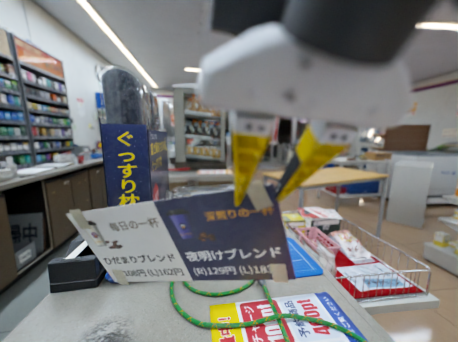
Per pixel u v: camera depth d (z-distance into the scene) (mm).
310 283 455
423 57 4240
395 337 1202
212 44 3636
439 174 3338
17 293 1508
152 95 811
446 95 5311
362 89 114
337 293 428
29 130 2064
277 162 7969
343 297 417
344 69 105
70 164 2234
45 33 2758
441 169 3327
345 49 85
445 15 2827
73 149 2746
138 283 450
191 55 4148
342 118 128
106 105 578
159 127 889
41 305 397
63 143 2548
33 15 2583
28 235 1804
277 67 102
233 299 408
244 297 414
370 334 343
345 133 141
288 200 3676
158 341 326
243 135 157
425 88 5762
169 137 7431
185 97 2098
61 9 2743
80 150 3059
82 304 396
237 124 129
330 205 3429
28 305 1403
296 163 171
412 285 741
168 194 571
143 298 409
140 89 624
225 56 104
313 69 104
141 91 610
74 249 480
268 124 131
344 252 943
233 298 411
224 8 134
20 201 1797
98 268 442
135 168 602
